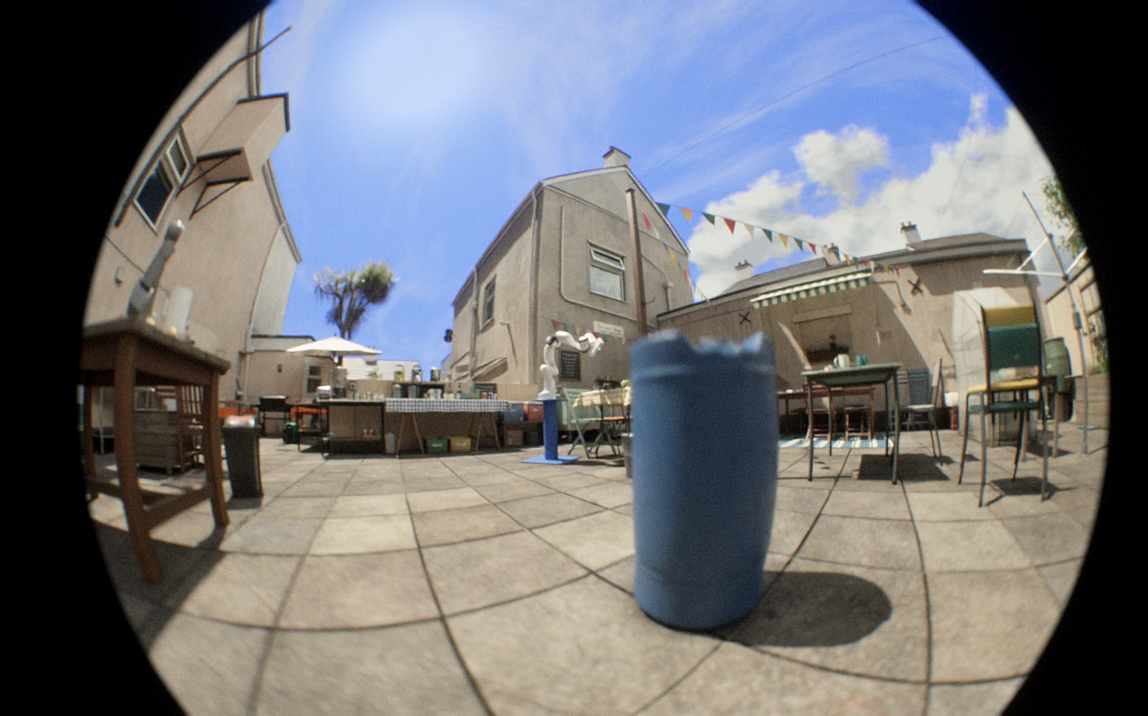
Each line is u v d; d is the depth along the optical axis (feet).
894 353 10.927
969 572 0.778
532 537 3.654
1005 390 1.331
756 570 1.696
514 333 21.314
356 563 2.260
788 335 16.538
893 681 0.493
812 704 0.676
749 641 1.404
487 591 2.265
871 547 2.054
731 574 1.614
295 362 18.445
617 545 3.364
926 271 8.413
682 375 1.764
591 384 20.578
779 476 6.028
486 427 15.864
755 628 1.525
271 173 9.200
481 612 1.922
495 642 1.568
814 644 1.147
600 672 1.324
